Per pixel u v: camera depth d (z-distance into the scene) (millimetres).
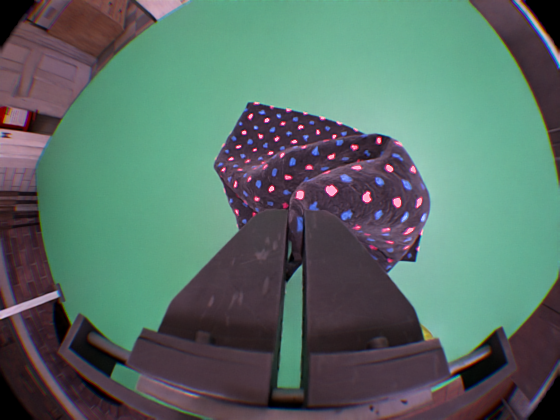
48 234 368
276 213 101
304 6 226
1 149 248
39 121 672
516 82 157
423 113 215
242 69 248
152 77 272
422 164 220
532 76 201
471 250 212
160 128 272
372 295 59
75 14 515
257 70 245
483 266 208
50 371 407
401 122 221
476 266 211
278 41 238
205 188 265
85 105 310
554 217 154
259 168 197
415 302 230
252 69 246
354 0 211
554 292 265
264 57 242
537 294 170
